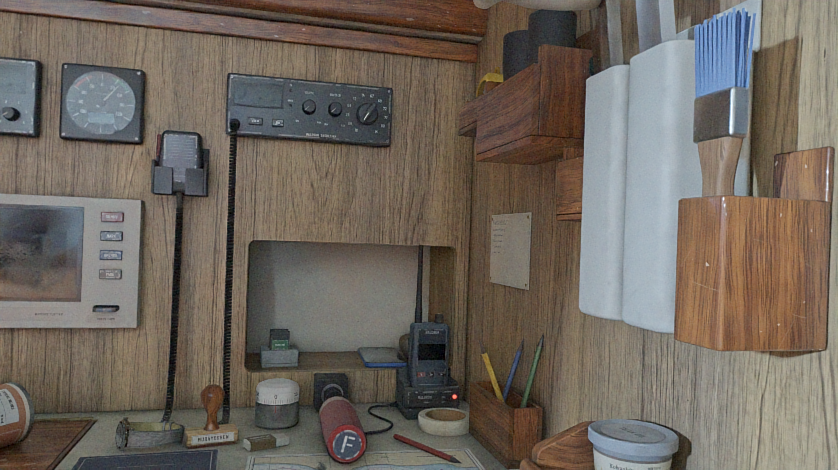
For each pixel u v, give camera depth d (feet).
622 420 1.857
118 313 3.073
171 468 2.284
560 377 2.488
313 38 3.354
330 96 3.335
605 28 1.776
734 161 1.302
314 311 3.961
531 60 2.330
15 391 2.579
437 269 3.963
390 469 2.452
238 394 3.298
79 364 3.108
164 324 3.205
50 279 2.992
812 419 1.357
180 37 3.216
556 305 2.543
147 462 2.335
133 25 3.145
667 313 1.478
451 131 3.579
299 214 3.370
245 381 3.306
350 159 3.437
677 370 1.798
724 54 1.305
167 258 3.207
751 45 1.288
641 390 1.962
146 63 3.176
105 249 3.057
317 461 2.511
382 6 3.314
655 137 1.520
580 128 2.216
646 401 1.935
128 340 3.163
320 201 3.398
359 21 3.340
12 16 3.026
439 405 3.256
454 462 2.538
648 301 1.525
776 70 1.486
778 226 1.288
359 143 3.382
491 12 3.405
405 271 4.106
